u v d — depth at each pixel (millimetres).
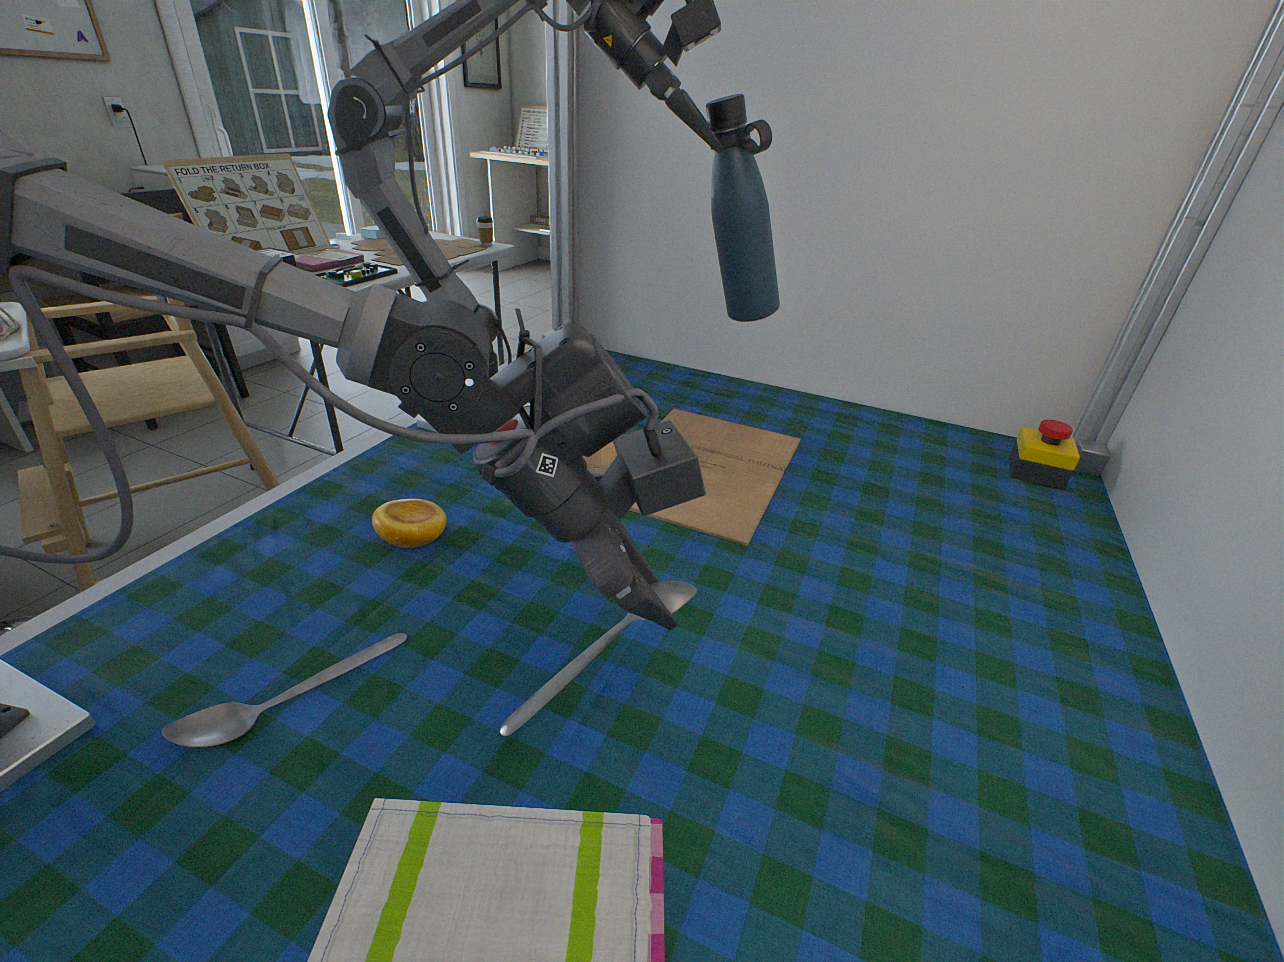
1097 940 393
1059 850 441
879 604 649
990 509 818
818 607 640
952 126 852
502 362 2780
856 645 598
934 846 438
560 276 1174
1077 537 774
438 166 4639
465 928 378
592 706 522
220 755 466
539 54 4728
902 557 720
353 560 662
